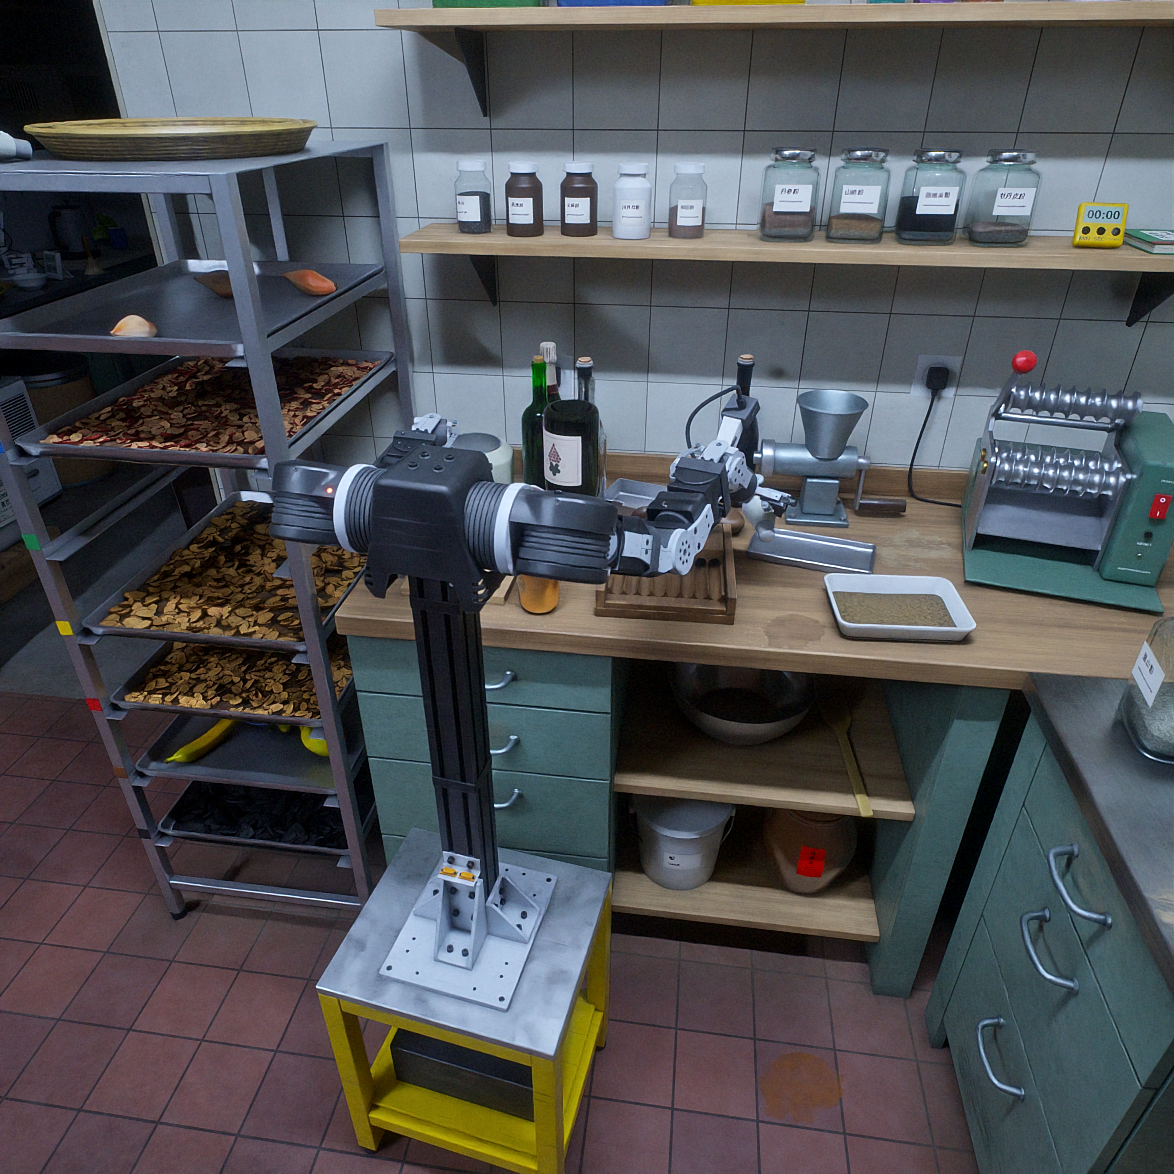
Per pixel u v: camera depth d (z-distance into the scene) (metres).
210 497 2.624
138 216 4.404
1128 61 1.353
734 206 1.542
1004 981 1.304
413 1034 1.389
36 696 2.545
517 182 1.437
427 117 1.537
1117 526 1.397
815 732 1.698
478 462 0.938
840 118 1.448
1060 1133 1.094
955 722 1.343
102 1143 1.478
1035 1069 1.178
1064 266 1.336
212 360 1.730
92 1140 1.482
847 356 1.651
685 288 1.628
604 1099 1.541
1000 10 1.183
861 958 1.787
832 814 1.662
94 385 4.112
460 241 1.446
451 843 1.213
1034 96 1.394
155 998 1.711
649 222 1.459
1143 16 1.164
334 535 0.961
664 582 1.418
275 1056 1.609
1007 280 1.542
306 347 1.798
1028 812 1.261
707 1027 1.658
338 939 1.828
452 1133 1.365
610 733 1.457
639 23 1.250
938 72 1.396
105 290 1.479
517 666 1.409
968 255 1.348
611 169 1.539
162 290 1.564
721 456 1.202
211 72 1.549
